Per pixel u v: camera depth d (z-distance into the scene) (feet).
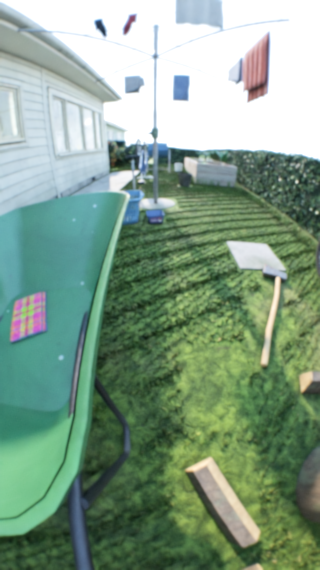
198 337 2.739
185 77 5.491
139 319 2.981
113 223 1.891
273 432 1.643
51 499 0.201
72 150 9.371
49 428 0.793
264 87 2.966
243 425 1.762
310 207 5.855
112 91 9.834
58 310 1.642
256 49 2.129
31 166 6.017
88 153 11.537
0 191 4.672
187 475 1.369
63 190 9.289
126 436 1.629
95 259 1.943
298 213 6.787
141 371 2.323
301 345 2.547
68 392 1.082
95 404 1.927
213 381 2.219
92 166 12.931
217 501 0.986
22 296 1.769
